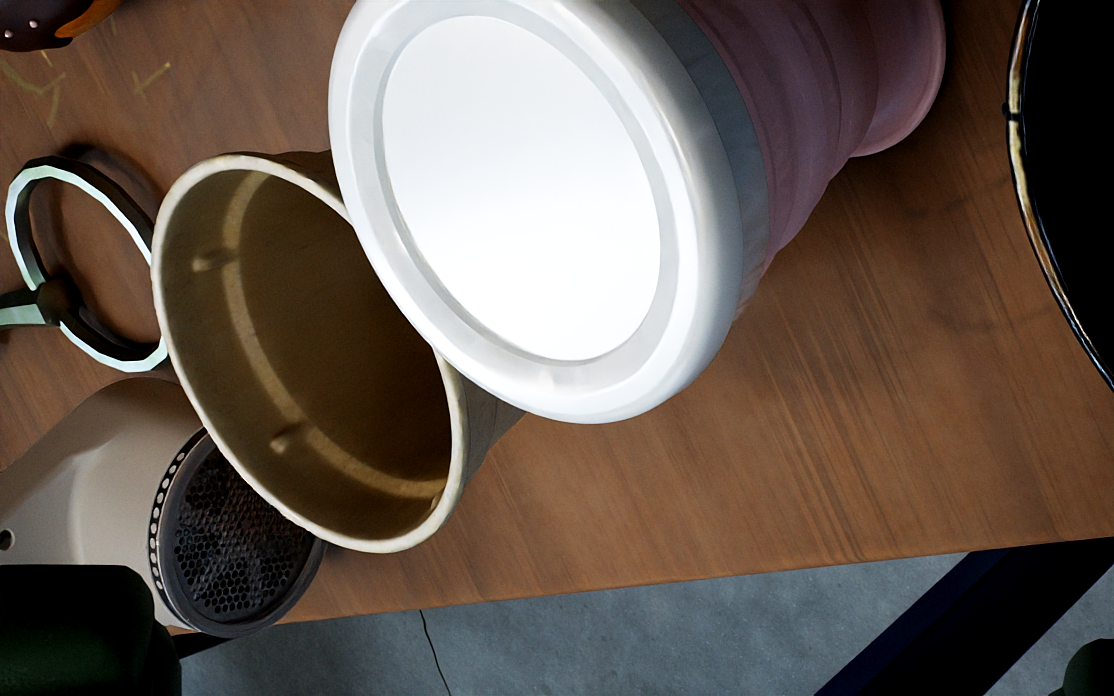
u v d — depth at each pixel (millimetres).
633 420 510
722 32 346
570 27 328
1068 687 183
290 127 551
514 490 554
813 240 447
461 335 381
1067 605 912
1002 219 412
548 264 360
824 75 367
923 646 855
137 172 609
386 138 374
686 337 341
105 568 183
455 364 384
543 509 549
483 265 372
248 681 2536
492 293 373
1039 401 425
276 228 478
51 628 176
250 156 423
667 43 327
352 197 384
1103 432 418
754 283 351
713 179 327
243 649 2510
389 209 381
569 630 2060
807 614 1821
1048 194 313
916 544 465
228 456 477
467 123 358
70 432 589
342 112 375
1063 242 315
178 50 570
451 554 586
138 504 568
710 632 1918
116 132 607
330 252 493
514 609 2107
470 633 2177
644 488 518
